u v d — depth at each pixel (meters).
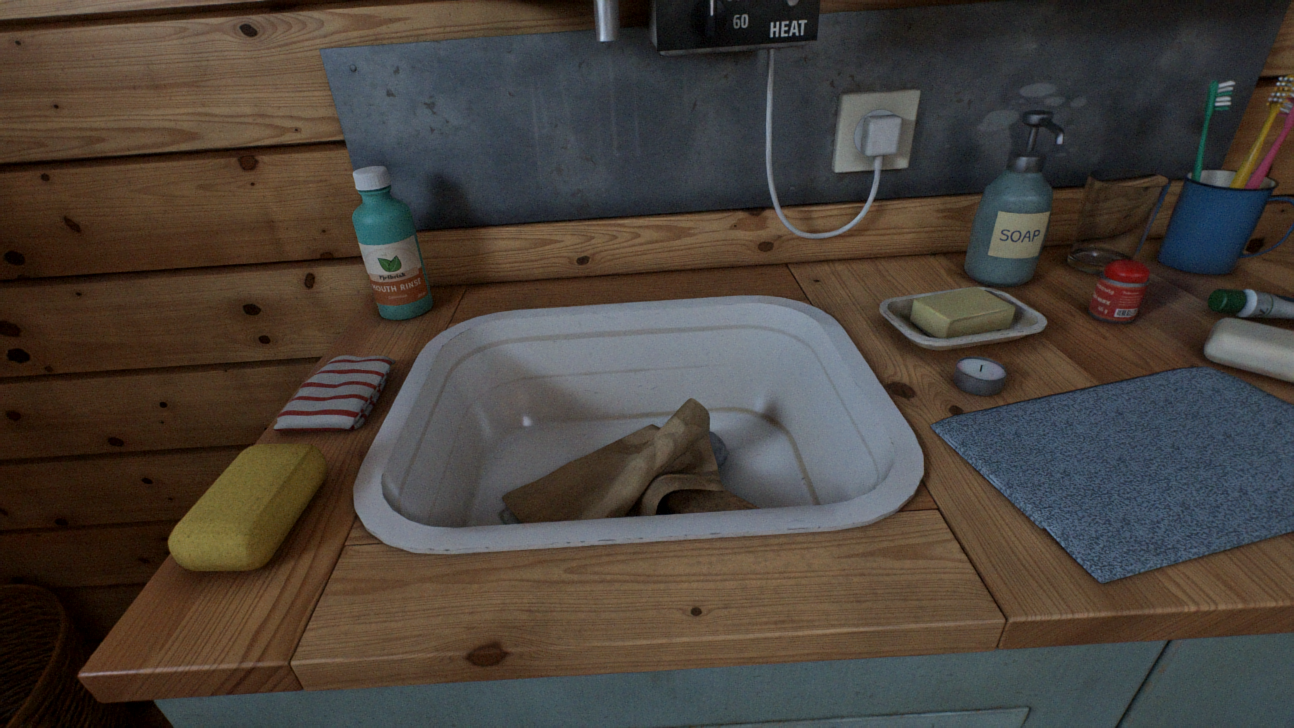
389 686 0.354
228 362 0.851
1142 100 0.686
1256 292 0.580
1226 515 0.386
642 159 0.706
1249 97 0.687
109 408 0.885
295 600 0.377
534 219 0.739
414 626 0.356
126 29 0.646
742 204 0.735
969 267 0.693
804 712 0.395
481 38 0.640
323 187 0.734
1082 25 0.647
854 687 0.382
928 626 0.338
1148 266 0.698
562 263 0.757
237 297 0.802
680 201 0.732
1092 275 0.687
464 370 0.655
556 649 0.340
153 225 0.752
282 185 0.731
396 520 0.424
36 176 0.719
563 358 0.690
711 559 0.384
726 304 0.673
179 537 0.383
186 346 0.837
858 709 0.395
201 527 0.386
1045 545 0.378
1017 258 0.653
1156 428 0.458
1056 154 0.714
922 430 0.478
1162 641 0.366
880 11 0.636
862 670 0.374
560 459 0.660
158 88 0.675
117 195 0.733
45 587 1.068
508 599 0.368
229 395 0.878
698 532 0.398
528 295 0.732
